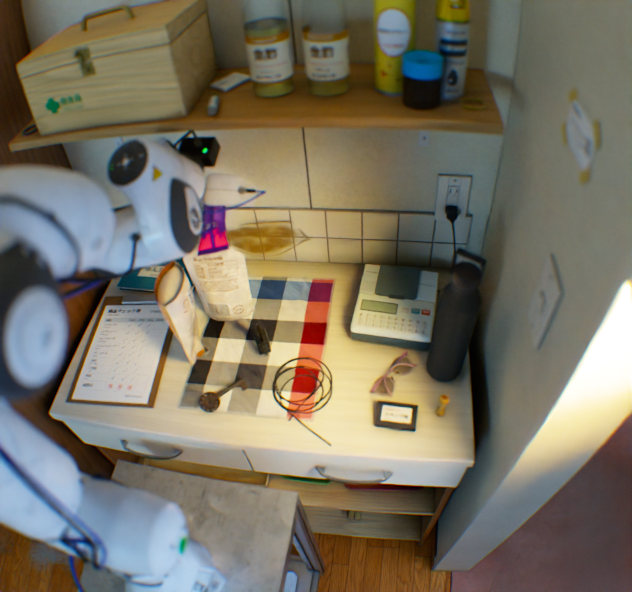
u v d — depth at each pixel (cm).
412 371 97.5
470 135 88.8
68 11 74.1
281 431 90.6
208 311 108.2
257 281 117.0
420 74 62.5
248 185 82.3
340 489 126.3
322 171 100.2
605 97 40.8
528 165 71.9
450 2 57.9
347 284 114.5
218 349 104.3
